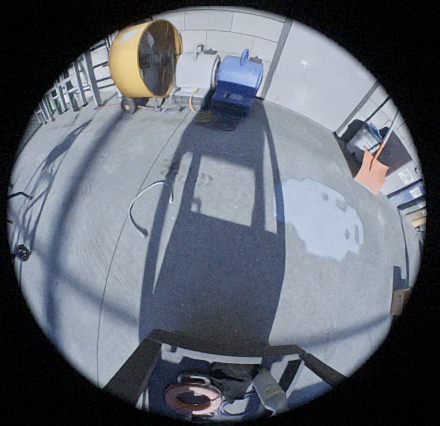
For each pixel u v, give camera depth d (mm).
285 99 965
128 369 116
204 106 847
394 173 604
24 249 333
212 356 237
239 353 257
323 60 462
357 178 816
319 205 673
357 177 809
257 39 507
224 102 776
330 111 861
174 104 848
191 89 765
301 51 479
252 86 703
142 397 143
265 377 209
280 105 1066
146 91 672
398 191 721
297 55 527
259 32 442
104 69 731
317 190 712
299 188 697
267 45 536
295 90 839
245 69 615
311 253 578
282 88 870
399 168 531
